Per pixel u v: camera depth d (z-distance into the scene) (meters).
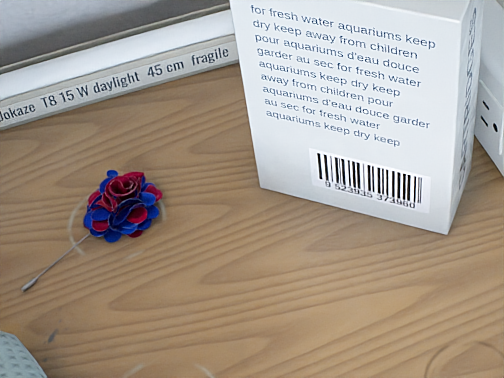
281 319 0.478
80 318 0.492
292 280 0.493
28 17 0.633
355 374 0.451
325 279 0.491
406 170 0.474
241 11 0.437
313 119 0.474
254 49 0.453
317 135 0.482
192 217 0.530
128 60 0.591
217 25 0.596
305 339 0.468
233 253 0.510
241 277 0.498
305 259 0.501
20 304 0.502
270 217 0.523
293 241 0.510
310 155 0.497
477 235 0.498
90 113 0.597
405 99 0.436
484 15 0.511
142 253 0.517
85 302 0.499
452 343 0.456
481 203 0.512
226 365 0.463
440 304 0.472
